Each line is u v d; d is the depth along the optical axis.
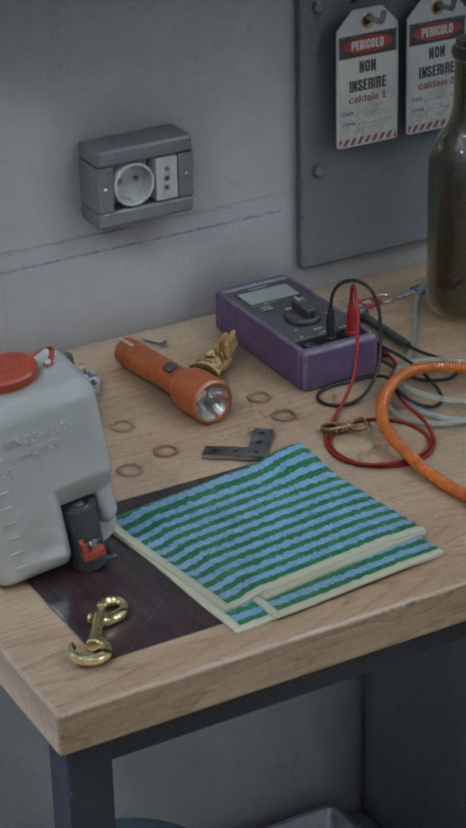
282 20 2.192
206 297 2.280
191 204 2.172
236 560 1.804
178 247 2.238
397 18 2.247
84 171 2.130
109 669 1.678
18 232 2.136
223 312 2.225
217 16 2.152
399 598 1.764
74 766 1.697
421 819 2.549
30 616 1.751
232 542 1.832
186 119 2.182
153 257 2.227
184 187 2.160
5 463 1.727
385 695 2.555
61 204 2.148
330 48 2.220
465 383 2.124
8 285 2.154
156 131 2.149
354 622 1.739
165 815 2.544
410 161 2.329
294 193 2.284
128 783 2.495
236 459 1.989
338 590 1.768
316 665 1.736
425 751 2.500
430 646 1.850
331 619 1.737
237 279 2.291
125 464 1.981
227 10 2.155
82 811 1.720
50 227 2.152
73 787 1.705
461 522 1.875
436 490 1.928
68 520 1.784
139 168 2.145
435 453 1.992
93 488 1.785
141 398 2.108
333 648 1.738
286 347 2.119
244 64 2.190
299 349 2.099
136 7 2.103
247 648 1.701
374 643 1.759
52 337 2.204
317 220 2.298
